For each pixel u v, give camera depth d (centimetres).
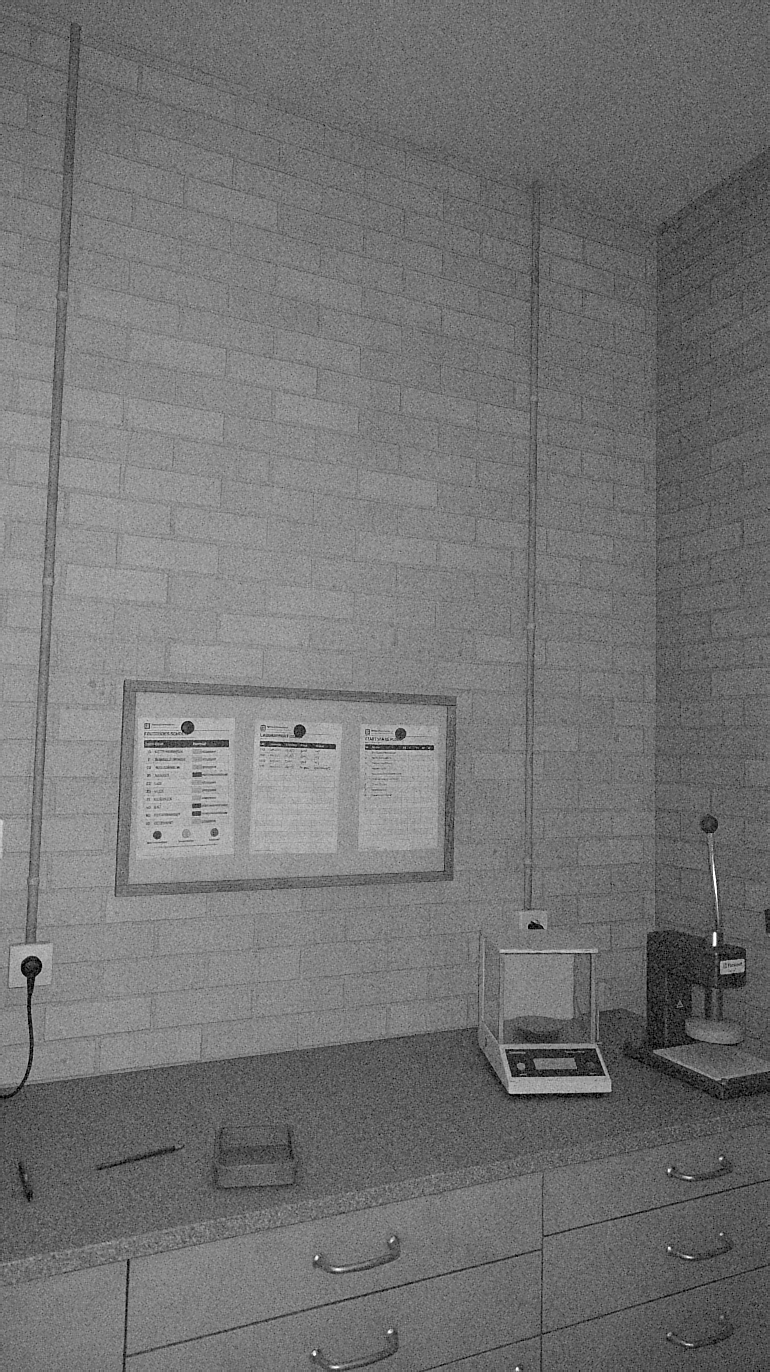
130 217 202.4
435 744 227.0
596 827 248.3
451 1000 226.5
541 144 234.1
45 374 192.9
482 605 236.4
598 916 247.1
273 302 215.9
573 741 246.5
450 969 226.9
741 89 213.1
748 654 230.8
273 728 209.1
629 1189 168.2
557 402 250.2
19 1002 184.4
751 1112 179.3
